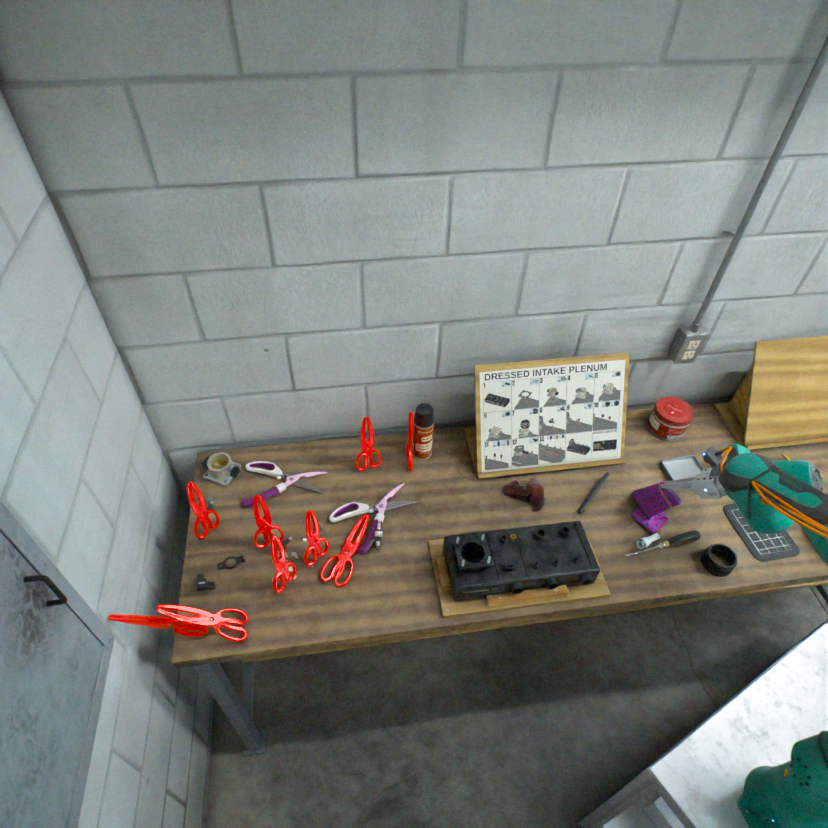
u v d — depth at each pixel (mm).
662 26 1120
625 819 1763
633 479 1722
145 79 1067
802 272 1618
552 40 1111
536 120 1216
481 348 1657
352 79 1114
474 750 2018
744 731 1403
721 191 1398
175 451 1789
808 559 1549
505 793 1933
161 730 1535
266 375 1618
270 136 1166
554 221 1394
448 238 1390
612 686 2168
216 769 1970
